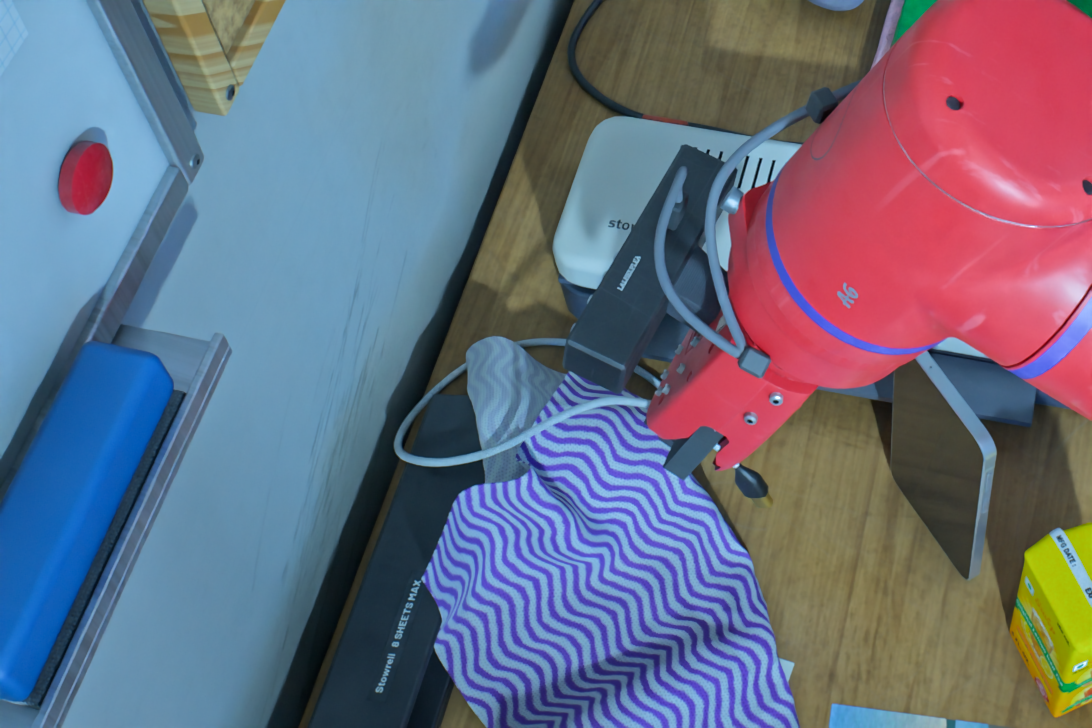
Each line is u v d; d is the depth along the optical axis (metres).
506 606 0.951
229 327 0.815
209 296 0.791
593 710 0.900
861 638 0.948
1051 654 0.880
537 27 1.222
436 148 1.057
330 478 0.963
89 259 0.662
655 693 0.908
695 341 0.825
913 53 0.634
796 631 0.951
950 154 0.616
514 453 0.962
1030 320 0.664
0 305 0.608
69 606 0.598
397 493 0.966
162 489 0.638
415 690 0.883
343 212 0.929
